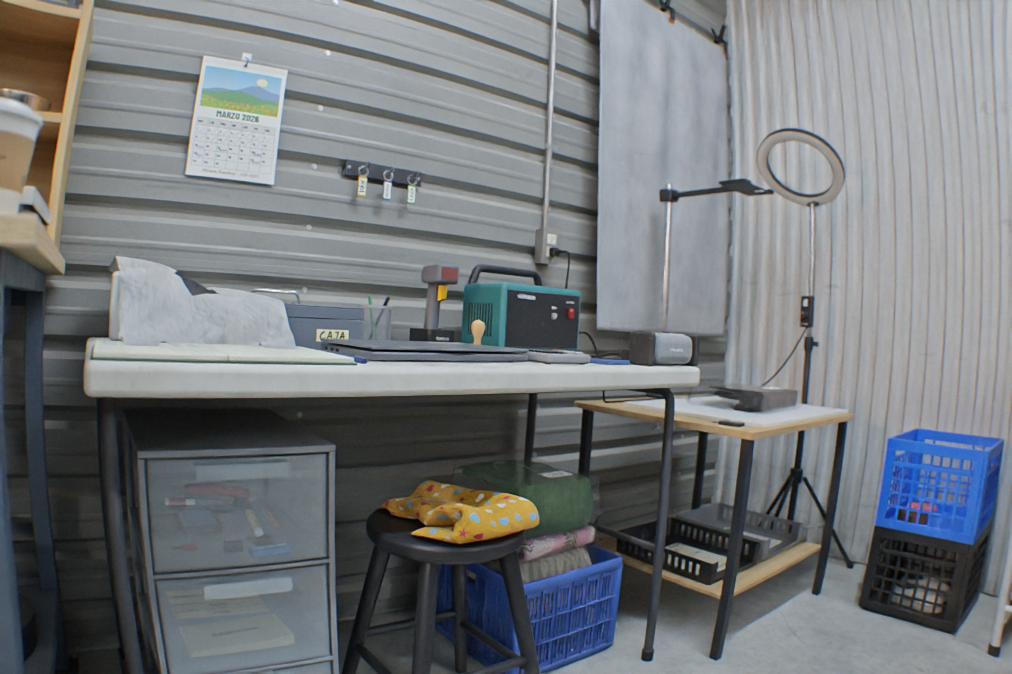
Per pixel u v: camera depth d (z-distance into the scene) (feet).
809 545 5.864
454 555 3.251
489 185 5.872
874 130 6.602
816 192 7.291
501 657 4.378
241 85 4.374
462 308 5.795
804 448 7.367
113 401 2.459
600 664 4.630
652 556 5.439
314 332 4.030
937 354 6.021
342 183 4.996
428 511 3.545
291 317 3.998
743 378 8.184
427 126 5.499
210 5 4.156
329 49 4.873
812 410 5.722
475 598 4.662
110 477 2.393
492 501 3.725
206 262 4.363
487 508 3.467
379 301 5.308
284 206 4.712
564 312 5.297
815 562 6.797
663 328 6.633
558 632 4.530
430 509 3.562
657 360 4.370
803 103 7.376
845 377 6.958
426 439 5.603
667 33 7.007
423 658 3.185
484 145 5.886
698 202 7.399
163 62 3.998
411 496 4.076
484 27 5.725
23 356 3.553
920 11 5.922
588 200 6.651
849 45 6.775
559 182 6.390
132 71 3.894
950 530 4.669
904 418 6.292
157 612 2.736
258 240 4.605
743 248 8.210
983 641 4.362
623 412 5.533
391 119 5.284
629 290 6.754
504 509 3.473
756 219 8.079
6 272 1.825
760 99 7.913
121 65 3.810
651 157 6.825
